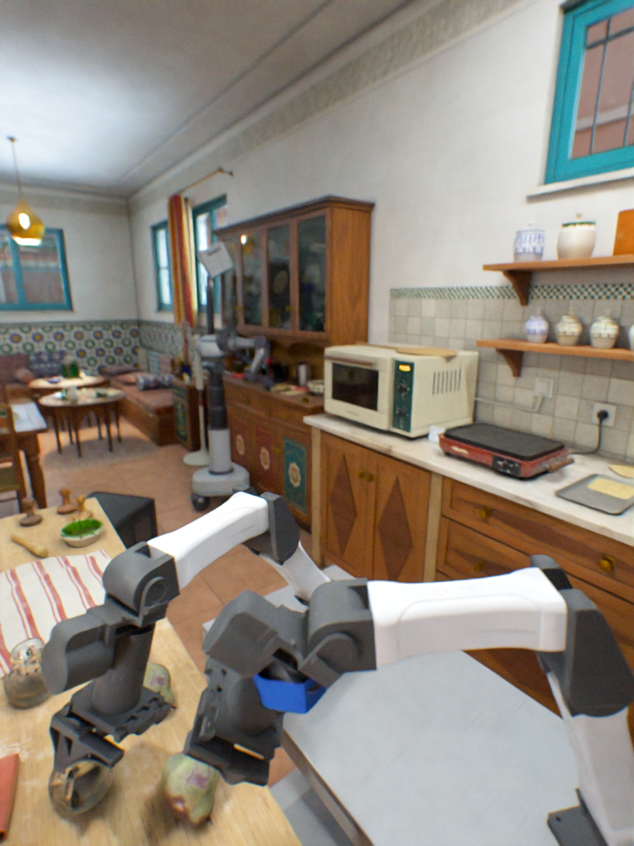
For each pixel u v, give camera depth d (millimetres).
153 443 4871
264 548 745
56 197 6047
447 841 620
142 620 534
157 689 712
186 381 4389
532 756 735
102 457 4414
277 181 3432
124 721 543
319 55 2754
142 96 3369
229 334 3392
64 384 5211
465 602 431
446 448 1809
